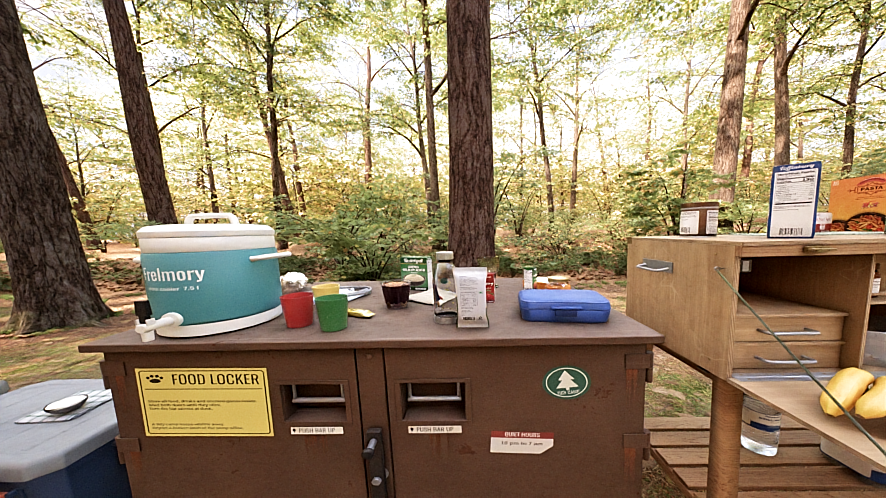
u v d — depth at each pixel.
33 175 2.676
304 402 0.674
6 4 2.531
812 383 0.603
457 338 0.605
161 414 0.664
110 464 0.812
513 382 0.637
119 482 0.837
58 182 2.834
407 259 1.104
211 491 0.687
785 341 0.659
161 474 0.684
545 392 0.638
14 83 2.567
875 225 0.819
